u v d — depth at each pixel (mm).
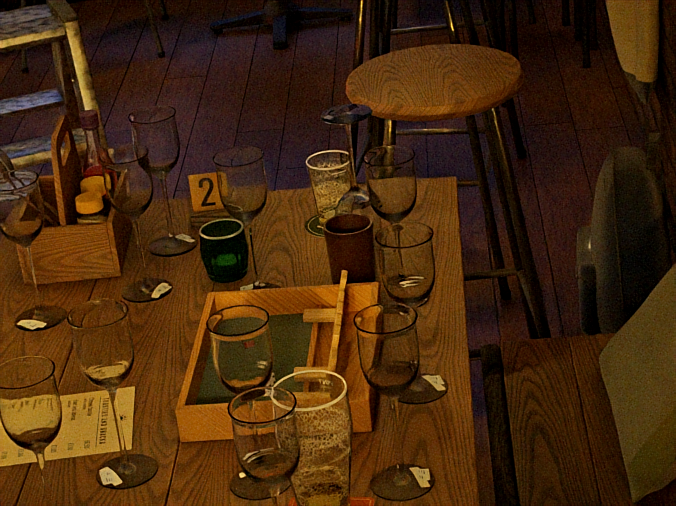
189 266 2446
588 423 2521
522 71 2999
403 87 2978
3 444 2056
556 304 3803
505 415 2567
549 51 5272
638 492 2330
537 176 4437
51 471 1993
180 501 1909
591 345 2725
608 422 2517
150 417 2079
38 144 3547
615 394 2465
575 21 5303
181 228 2567
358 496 1882
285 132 4894
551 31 5436
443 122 4839
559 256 4012
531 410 2569
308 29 5703
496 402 2600
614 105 4822
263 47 5584
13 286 2447
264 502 1890
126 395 2131
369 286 2238
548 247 4061
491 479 3211
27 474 1998
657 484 2327
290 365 2140
